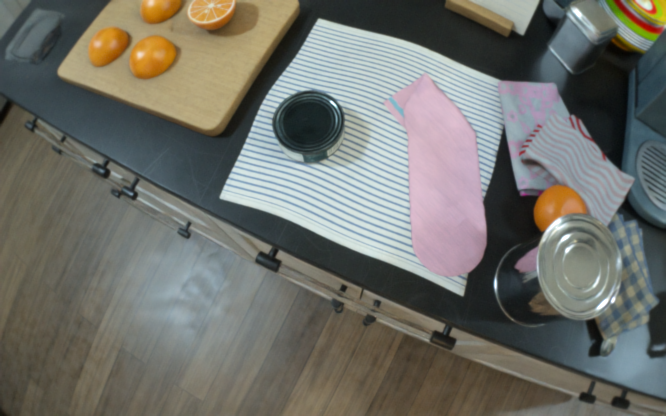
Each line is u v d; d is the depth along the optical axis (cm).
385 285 44.9
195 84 51.4
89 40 55.8
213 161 50.1
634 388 39.1
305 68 54.2
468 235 46.1
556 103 51.5
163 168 49.9
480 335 43.0
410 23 57.0
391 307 72.7
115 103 53.6
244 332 130.9
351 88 53.0
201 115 49.8
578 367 40.8
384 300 67.7
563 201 42.4
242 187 48.7
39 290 134.3
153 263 138.6
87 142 51.6
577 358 41.2
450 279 44.8
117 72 52.9
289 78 53.7
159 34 54.9
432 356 127.6
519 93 51.2
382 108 52.0
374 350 128.7
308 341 130.0
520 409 119.8
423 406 122.0
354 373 126.3
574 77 54.2
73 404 119.5
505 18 55.0
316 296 134.8
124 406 120.8
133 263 138.6
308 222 47.2
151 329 130.8
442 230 46.5
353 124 51.3
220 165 49.9
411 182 48.5
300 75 53.8
